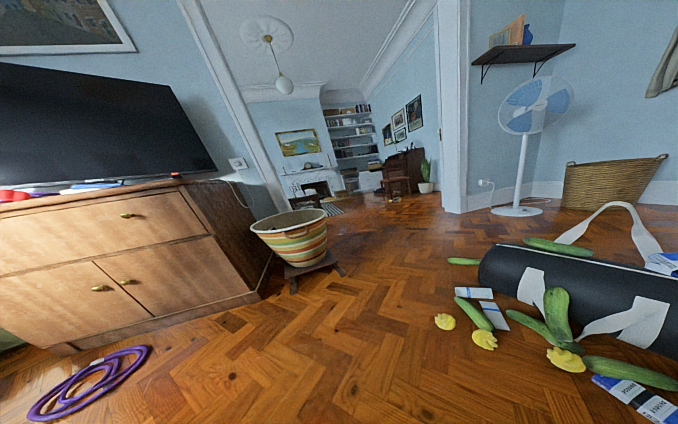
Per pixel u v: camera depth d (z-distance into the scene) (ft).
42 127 2.114
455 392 1.356
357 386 1.500
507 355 1.541
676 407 1.070
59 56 2.590
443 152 5.296
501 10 3.858
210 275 2.443
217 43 3.116
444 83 4.466
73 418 1.620
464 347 1.664
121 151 2.524
